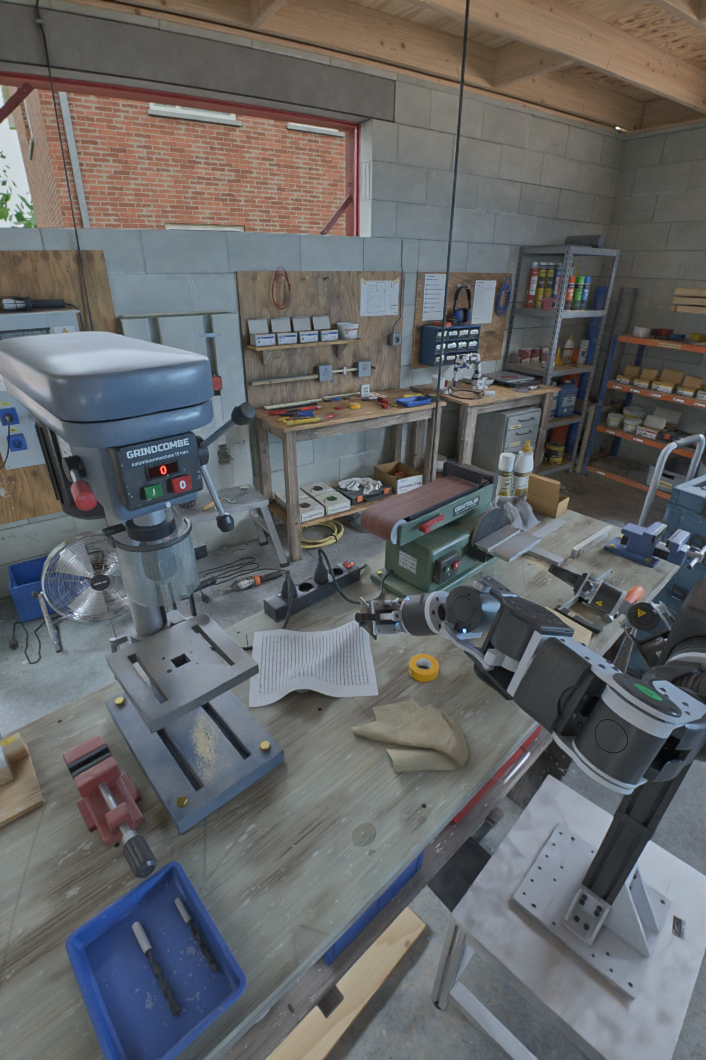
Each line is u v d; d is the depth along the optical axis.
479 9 2.080
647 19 2.391
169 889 0.666
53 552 2.196
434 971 1.237
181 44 2.100
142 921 0.630
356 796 0.797
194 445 0.571
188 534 0.656
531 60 2.661
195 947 0.606
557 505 1.676
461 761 0.839
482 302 3.601
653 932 0.909
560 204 3.642
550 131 3.326
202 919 0.626
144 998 0.558
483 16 2.103
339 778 0.826
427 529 1.158
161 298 2.491
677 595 1.789
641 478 3.965
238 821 0.758
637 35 2.568
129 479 0.533
